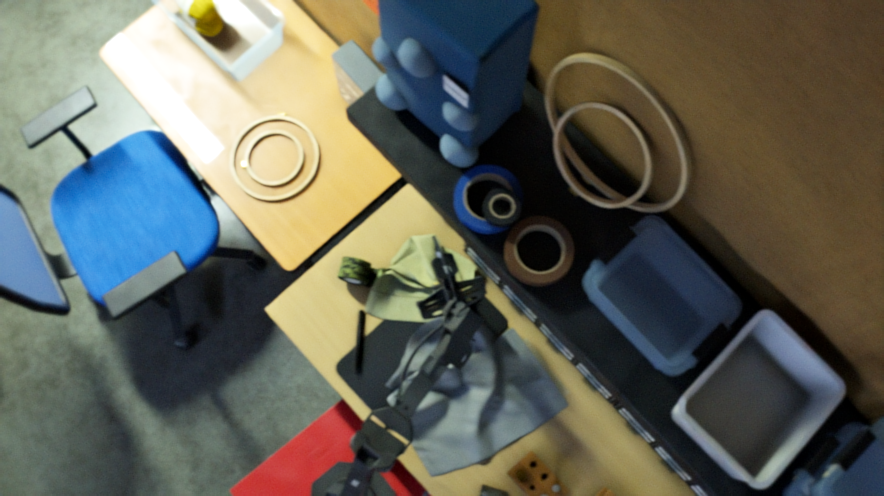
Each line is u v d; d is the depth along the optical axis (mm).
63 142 3175
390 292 2102
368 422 1837
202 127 2367
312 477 2196
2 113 3208
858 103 927
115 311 2325
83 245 2592
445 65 1266
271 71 2407
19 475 2874
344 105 2380
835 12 856
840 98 947
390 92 1515
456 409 2038
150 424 2922
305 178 2330
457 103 1348
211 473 2883
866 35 841
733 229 1385
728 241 1428
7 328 3002
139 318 3012
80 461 2889
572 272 1504
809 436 1315
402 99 1520
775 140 1116
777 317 1362
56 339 2993
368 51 2279
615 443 2023
